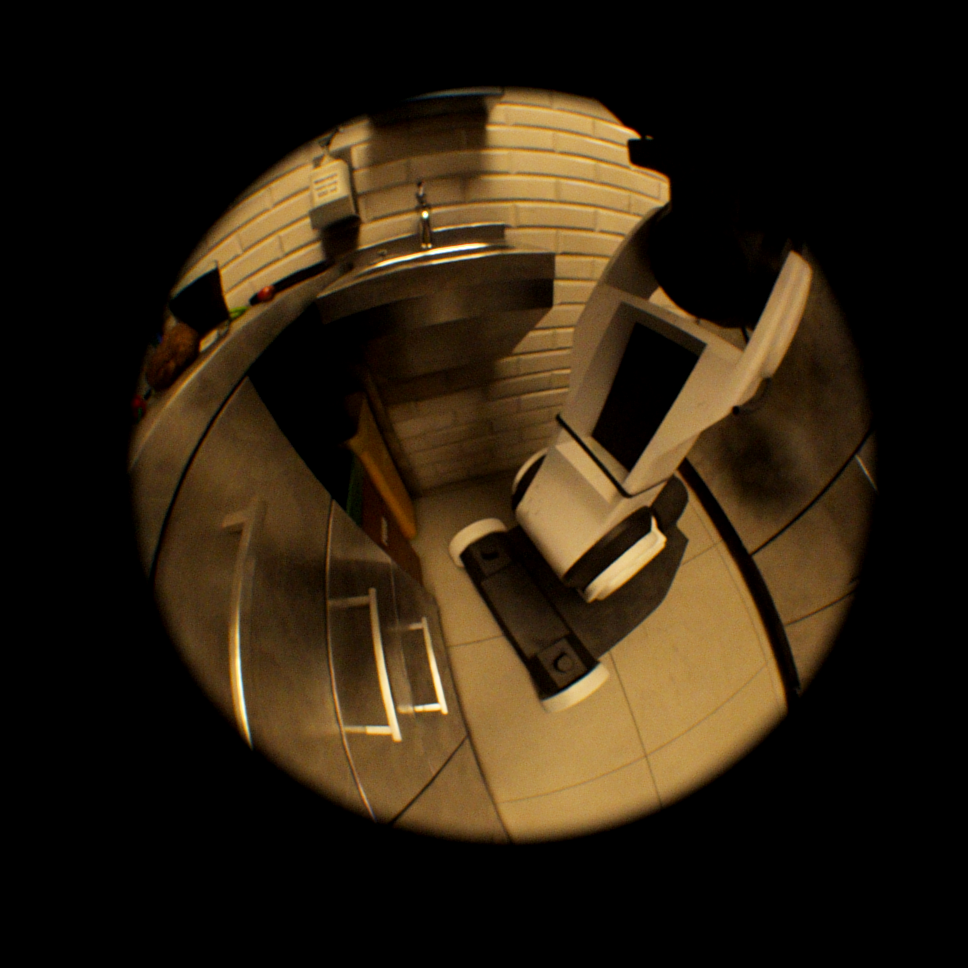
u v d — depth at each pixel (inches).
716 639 24.91
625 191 16.43
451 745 13.48
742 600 27.43
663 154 3.04
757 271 4.00
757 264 3.87
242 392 6.18
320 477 22.13
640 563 10.47
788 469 20.10
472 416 35.65
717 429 31.55
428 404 32.36
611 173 14.67
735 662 21.68
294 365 22.05
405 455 37.69
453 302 13.89
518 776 17.03
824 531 14.49
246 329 5.96
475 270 12.65
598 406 10.79
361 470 21.65
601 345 8.40
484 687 25.44
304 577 8.04
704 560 32.96
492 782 16.47
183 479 3.41
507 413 36.82
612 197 17.03
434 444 37.50
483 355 21.71
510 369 31.72
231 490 5.30
